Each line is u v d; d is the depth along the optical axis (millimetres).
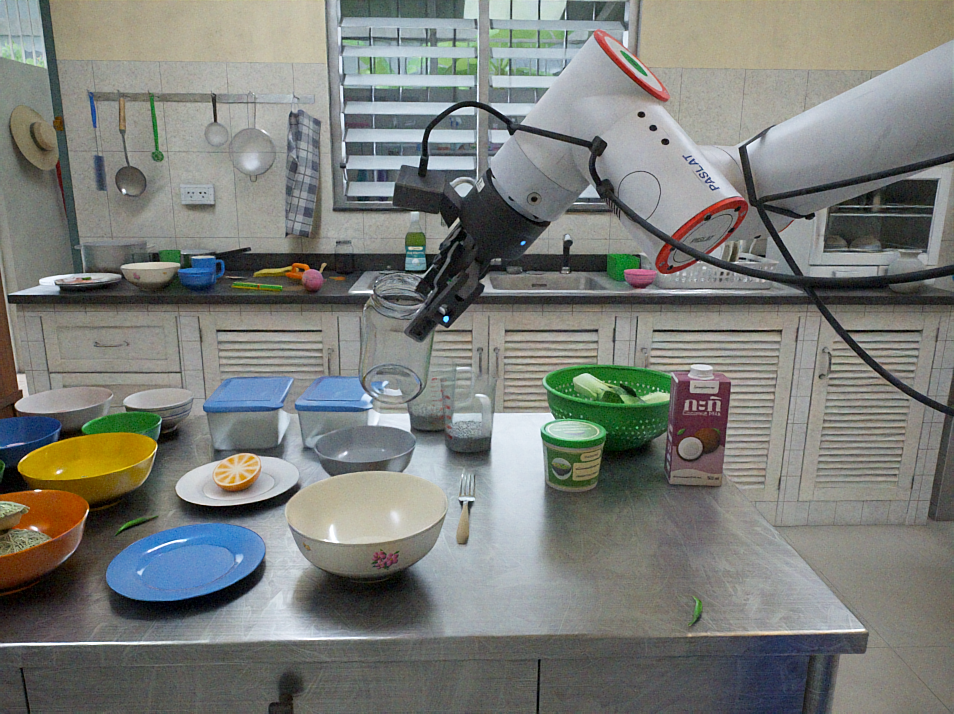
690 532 926
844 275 2514
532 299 2361
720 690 757
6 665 702
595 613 753
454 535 913
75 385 2418
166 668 727
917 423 2552
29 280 4559
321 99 2771
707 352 2465
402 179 629
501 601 773
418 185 625
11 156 4374
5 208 4316
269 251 2905
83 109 2749
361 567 752
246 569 803
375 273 2827
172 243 2884
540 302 2364
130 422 1191
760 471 2582
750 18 2754
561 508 989
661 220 517
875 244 2742
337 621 736
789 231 2678
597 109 548
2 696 728
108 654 703
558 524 944
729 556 868
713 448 1049
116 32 2688
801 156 537
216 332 2385
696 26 2754
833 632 727
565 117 566
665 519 960
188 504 993
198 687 734
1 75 4278
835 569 2349
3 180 4295
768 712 766
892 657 1921
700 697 758
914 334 2482
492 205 618
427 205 632
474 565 844
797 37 2776
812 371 2490
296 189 2731
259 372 2433
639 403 1164
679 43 2767
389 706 747
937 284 2736
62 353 2390
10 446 1121
